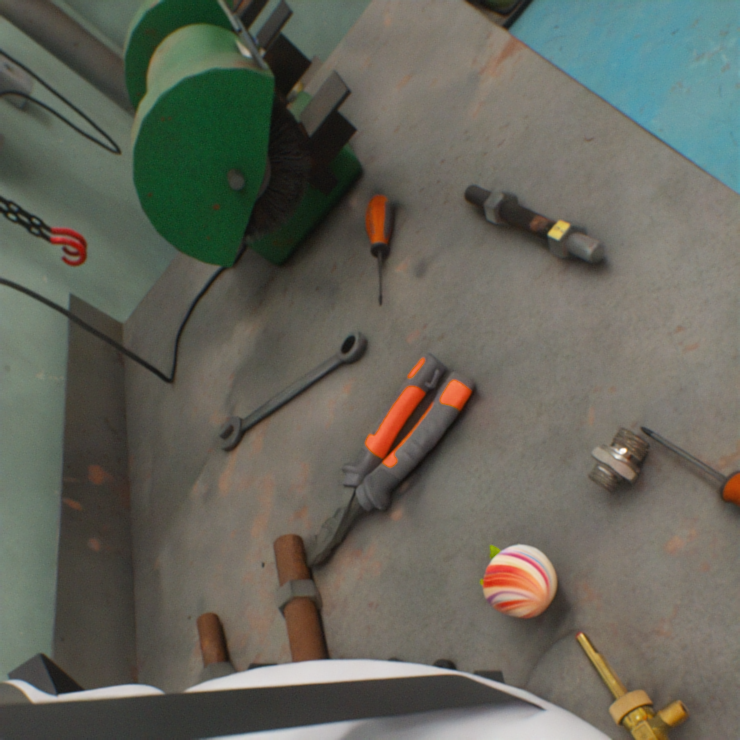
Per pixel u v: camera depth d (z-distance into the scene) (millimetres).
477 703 73
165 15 898
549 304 569
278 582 675
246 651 669
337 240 844
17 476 904
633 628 424
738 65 1758
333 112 721
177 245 773
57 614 763
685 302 483
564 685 440
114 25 2596
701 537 416
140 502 942
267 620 665
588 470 486
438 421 581
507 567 447
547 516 495
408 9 946
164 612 796
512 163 670
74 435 972
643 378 484
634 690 410
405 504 596
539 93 682
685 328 476
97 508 911
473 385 581
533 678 456
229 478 809
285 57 949
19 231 1295
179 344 1051
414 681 76
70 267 1338
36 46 2010
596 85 2093
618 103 2000
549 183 624
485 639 492
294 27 2726
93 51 1347
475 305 630
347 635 585
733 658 380
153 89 709
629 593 433
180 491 877
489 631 492
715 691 380
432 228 720
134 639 813
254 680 83
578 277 559
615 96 2020
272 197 784
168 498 892
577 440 502
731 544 403
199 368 973
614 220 555
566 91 655
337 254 831
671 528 431
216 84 686
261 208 787
